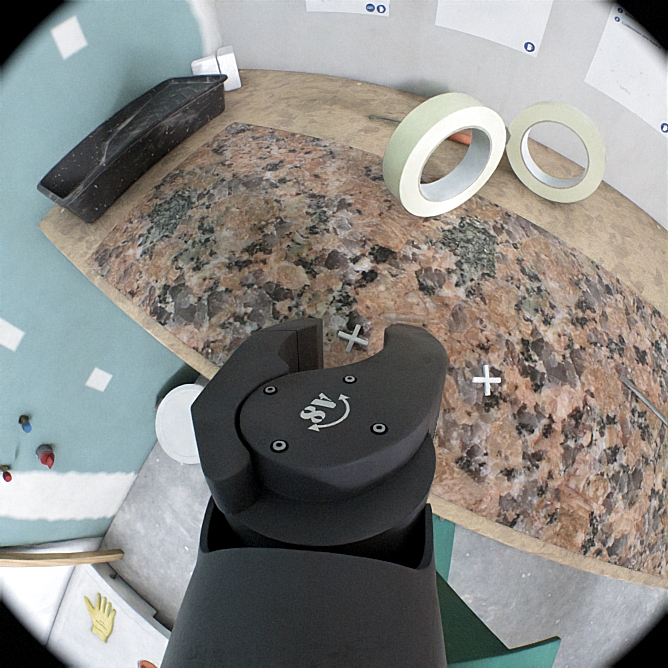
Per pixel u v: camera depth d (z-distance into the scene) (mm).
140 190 310
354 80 409
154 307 239
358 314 231
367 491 69
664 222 287
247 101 389
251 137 335
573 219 276
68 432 545
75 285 455
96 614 549
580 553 148
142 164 310
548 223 272
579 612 602
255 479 65
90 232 289
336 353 219
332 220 269
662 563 121
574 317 226
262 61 450
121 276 255
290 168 303
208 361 221
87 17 177
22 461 411
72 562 530
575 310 229
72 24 166
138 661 498
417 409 79
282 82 416
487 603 692
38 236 336
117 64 287
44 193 251
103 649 482
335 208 275
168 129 310
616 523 152
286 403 81
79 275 455
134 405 764
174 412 807
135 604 615
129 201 304
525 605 666
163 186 306
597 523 155
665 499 149
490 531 166
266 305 236
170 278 251
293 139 328
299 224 268
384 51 350
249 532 59
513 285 239
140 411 799
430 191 255
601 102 233
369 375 95
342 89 392
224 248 261
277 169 303
